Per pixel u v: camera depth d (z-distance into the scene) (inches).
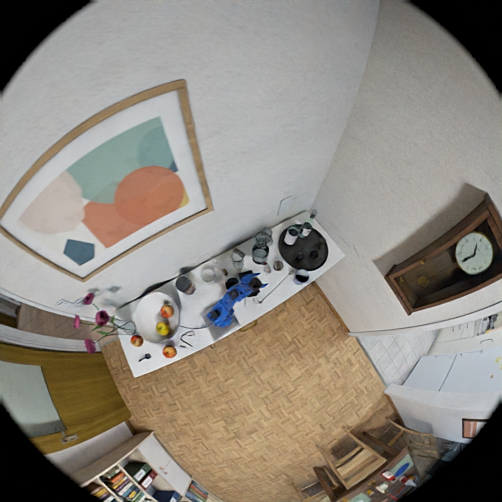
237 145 19.95
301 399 48.99
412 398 28.25
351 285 48.74
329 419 42.99
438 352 41.23
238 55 9.66
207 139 17.05
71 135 6.97
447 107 6.84
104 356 51.58
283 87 14.89
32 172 5.68
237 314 34.98
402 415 32.80
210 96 12.71
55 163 7.51
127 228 19.71
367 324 47.33
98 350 50.60
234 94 13.63
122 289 30.07
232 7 4.35
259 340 61.12
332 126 24.60
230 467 31.02
